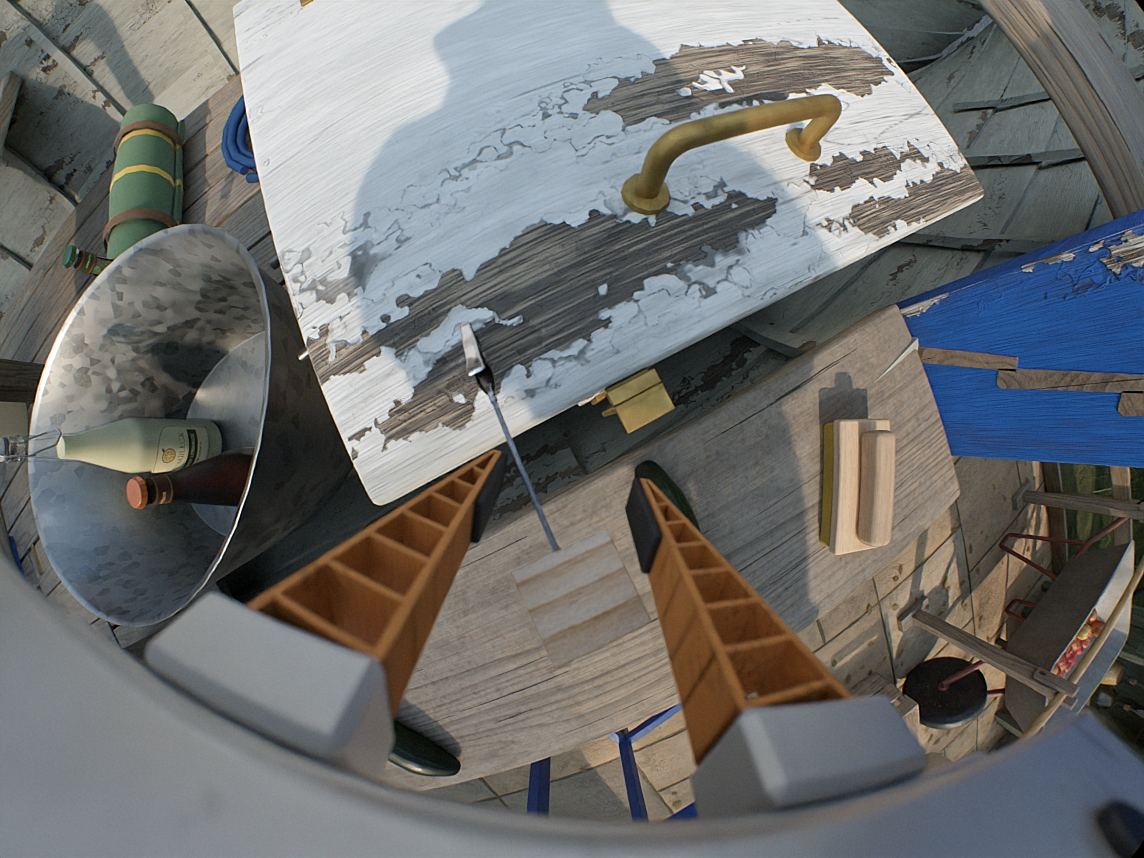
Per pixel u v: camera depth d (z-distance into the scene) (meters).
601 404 0.529
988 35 0.440
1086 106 0.083
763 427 0.297
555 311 0.152
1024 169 0.290
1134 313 0.092
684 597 0.059
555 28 0.154
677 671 0.053
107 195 0.462
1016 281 0.171
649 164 0.127
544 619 0.078
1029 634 0.722
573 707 0.294
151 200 0.365
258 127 0.152
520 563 0.295
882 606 1.150
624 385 0.155
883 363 0.299
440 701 0.293
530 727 0.293
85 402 0.283
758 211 0.153
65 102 0.307
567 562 0.083
